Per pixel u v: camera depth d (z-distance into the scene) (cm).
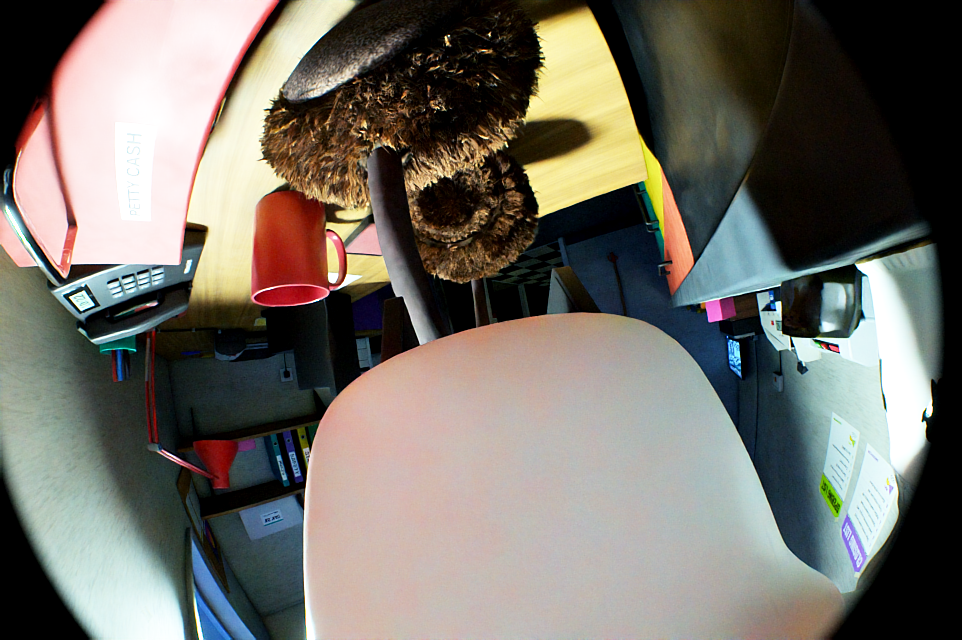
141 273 17.0
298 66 6.9
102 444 20.2
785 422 70.7
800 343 43.9
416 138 7.0
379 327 173.5
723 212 11.1
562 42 11.0
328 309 57.3
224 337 70.2
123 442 30.3
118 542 12.5
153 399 31.0
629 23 8.6
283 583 119.2
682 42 5.2
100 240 6.2
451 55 5.7
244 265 34.4
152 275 19.3
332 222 30.6
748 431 129.6
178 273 23.8
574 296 5.6
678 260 42.3
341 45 5.7
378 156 7.1
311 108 7.0
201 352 106.0
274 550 125.4
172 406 100.6
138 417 44.9
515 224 20.6
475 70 5.9
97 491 13.2
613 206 196.4
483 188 20.1
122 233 7.1
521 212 20.1
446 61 5.7
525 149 23.1
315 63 6.2
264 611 98.3
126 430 33.9
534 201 20.7
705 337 181.8
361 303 166.1
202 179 15.3
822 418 39.1
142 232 8.1
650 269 210.5
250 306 55.6
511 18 5.6
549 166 26.3
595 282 244.8
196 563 52.8
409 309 8.4
